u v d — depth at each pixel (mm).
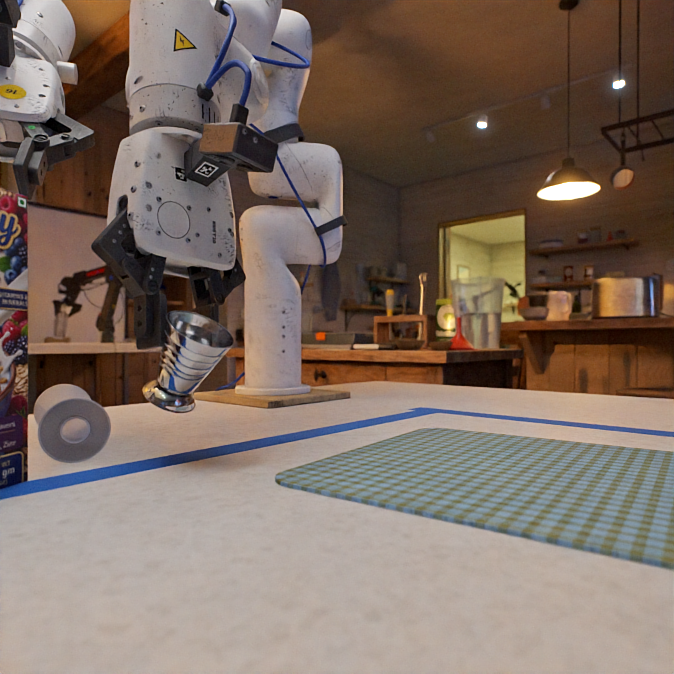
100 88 3336
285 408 757
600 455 429
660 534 254
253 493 334
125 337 3860
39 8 517
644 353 2405
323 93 3821
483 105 4022
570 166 2748
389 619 183
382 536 260
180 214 413
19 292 357
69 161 3818
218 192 449
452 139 4695
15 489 344
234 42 489
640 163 4488
